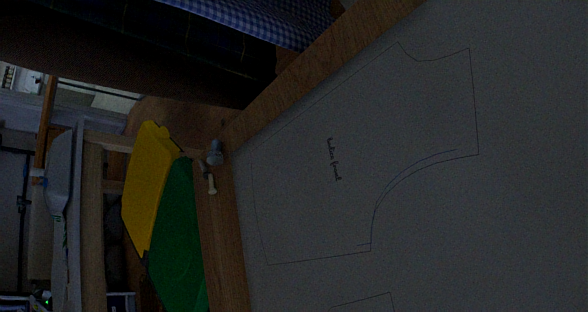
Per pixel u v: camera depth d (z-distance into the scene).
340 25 0.534
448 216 0.371
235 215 0.653
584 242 0.271
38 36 0.538
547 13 0.320
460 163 0.371
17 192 3.630
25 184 3.693
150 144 1.254
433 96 0.406
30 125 3.915
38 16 0.566
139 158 1.309
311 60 0.569
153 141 1.241
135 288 3.406
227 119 2.549
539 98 0.319
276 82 0.625
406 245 0.402
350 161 0.481
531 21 0.332
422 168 0.403
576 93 0.294
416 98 0.422
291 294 0.520
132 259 3.552
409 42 0.440
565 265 0.279
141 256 1.211
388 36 0.465
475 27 0.378
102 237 1.885
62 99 5.962
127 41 0.674
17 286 3.179
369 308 0.422
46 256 3.296
